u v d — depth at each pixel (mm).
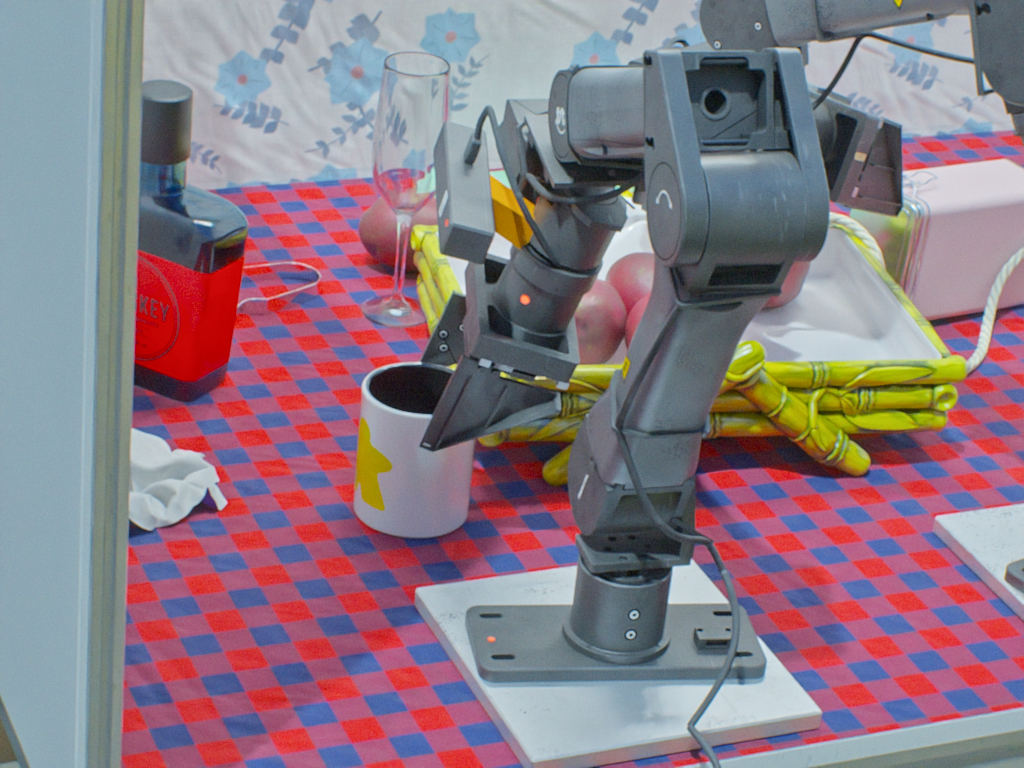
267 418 1965
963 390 2117
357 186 2363
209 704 1632
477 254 1678
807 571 1843
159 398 1976
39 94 1358
